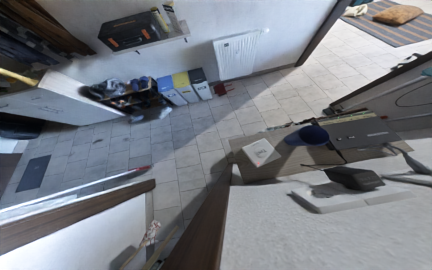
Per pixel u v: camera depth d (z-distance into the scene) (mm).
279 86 1624
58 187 1415
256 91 1640
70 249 611
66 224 595
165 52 1129
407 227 109
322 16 1096
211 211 201
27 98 1030
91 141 1650
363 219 129
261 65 1580
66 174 1476
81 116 1468
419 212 123
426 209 125
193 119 1578
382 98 954
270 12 975
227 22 983
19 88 951
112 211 849
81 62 1061
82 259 637
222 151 1337
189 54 1202
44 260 531
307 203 179
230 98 1648
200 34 1033
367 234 110
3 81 1034
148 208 1135
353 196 163
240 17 966
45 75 998
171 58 1205
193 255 115
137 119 1664
